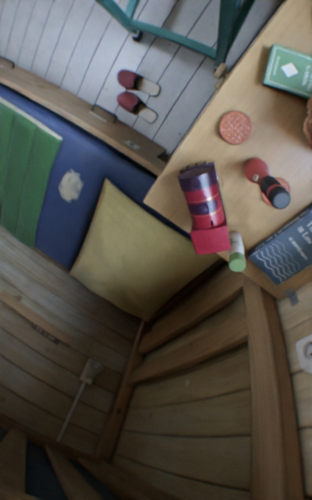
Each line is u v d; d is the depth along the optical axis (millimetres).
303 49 206
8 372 728
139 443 610
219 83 514
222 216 338
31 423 642
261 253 419
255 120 294
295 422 263
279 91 256
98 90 927
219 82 512
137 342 1150
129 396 903
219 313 754
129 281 889
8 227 1065
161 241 770
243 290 584
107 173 775
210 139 332
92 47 790
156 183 406
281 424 248
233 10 259
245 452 309
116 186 799
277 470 193
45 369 836
